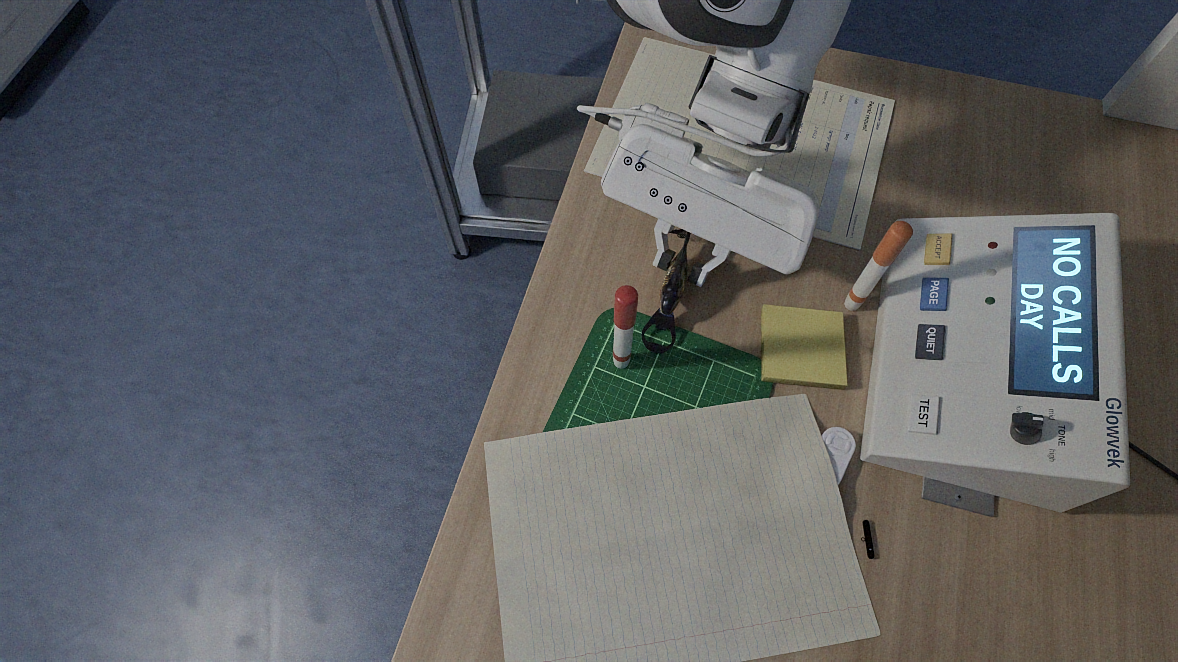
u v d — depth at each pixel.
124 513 1.374
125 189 1.704
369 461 1.415
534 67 1.865
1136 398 0.668
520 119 1.464
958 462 0.589
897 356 0.653
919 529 0.618
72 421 1.455
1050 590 0.596
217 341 1.530
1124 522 0.620
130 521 1.367
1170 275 0.725
